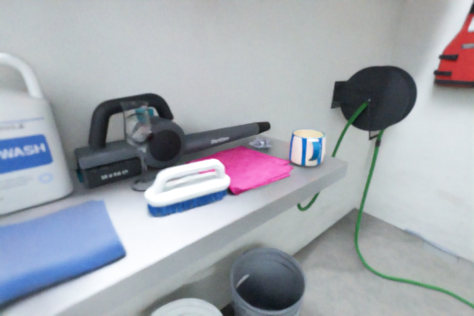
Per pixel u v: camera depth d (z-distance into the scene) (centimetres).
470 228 144.5
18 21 45.1
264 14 80.2
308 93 109.3
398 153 164.1
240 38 77.0
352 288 128.6
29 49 47.0
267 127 80.8
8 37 44.9
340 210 179.4
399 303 121.4
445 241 155.7
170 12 61.2
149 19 58.6
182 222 39.7
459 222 147.7
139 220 40.0
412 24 142.6
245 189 48.5
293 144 60.8
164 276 34.1
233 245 107.9
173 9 61.4
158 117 57.2
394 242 161.3
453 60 124.8
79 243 32.3
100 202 40.9
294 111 106.7
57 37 49.0
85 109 55.7
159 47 62.1
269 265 109.2
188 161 60.0
